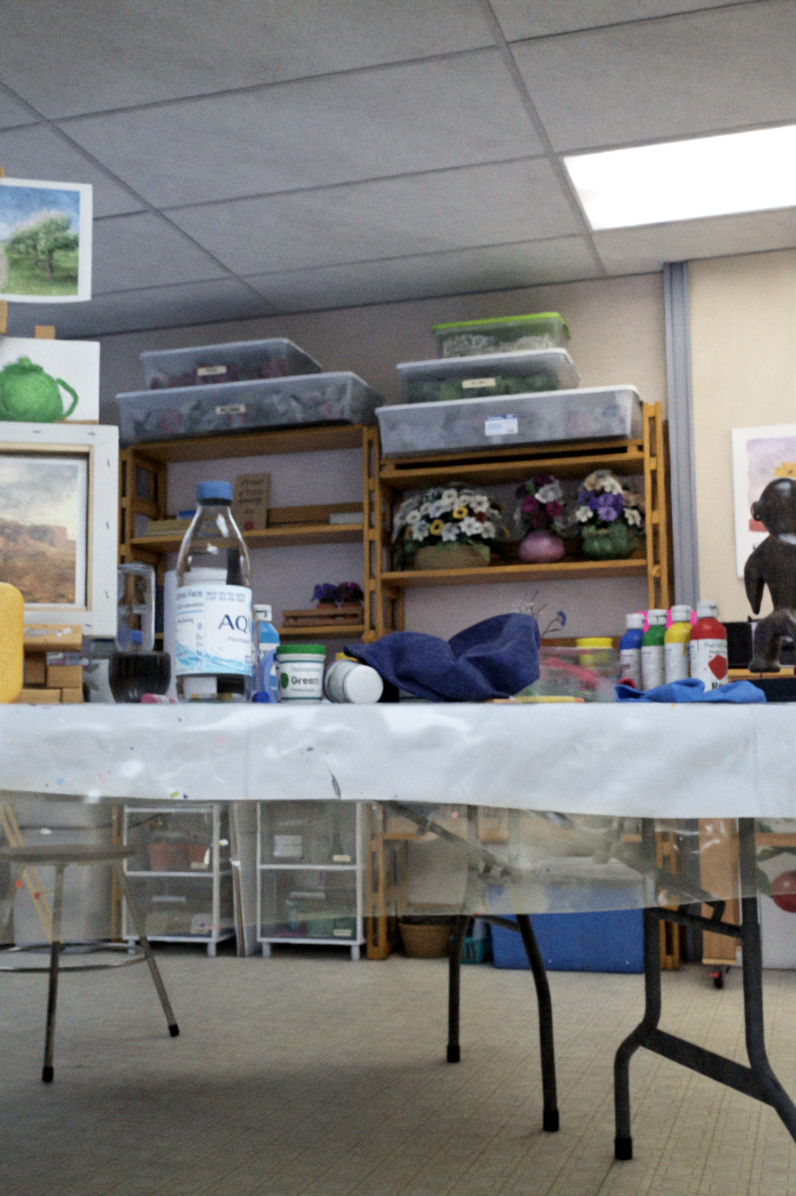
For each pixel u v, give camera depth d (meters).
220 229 4.275
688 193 4.044
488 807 4.385
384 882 4.474
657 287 4.698
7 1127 2.467
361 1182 2.127
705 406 4.526
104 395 5.307
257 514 5.010
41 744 1.405
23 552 1.696
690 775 1.596
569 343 4.771
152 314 5.086
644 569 4.409
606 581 4.644
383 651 1.648
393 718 1.521
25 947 3.247
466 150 3.736
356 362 5.004
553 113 3.524
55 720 1.419
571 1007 3.574
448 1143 2.335
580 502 4.418
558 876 4.220
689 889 1.979
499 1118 2.492
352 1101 2.626
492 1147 2.309
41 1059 3.023
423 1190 2.084
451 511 4.528
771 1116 2.486
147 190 3.976
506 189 3.993
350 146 3.703
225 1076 2.843
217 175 3.878
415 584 4.732
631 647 2.165
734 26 3.111
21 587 1.682
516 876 2.602
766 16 3.070
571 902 4.165
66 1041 3.213
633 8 3.037
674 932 4.167
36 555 1.698
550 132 3.632
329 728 1.490
